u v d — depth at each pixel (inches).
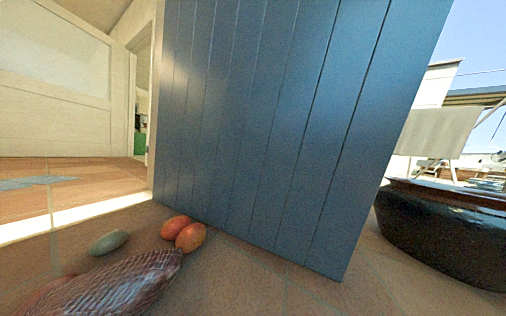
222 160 13.48
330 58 8.92
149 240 11.98
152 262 7.87
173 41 15.06
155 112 21.17
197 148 14.84
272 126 11.01
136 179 28.90
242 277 9.52
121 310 5.81
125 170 35.39
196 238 10.98
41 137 38.73
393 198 14.98
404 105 7.61
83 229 12.39
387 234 16.14
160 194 18.58
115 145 54.24
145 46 48.48
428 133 28.08
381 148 8.19
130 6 45.84
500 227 9.21
